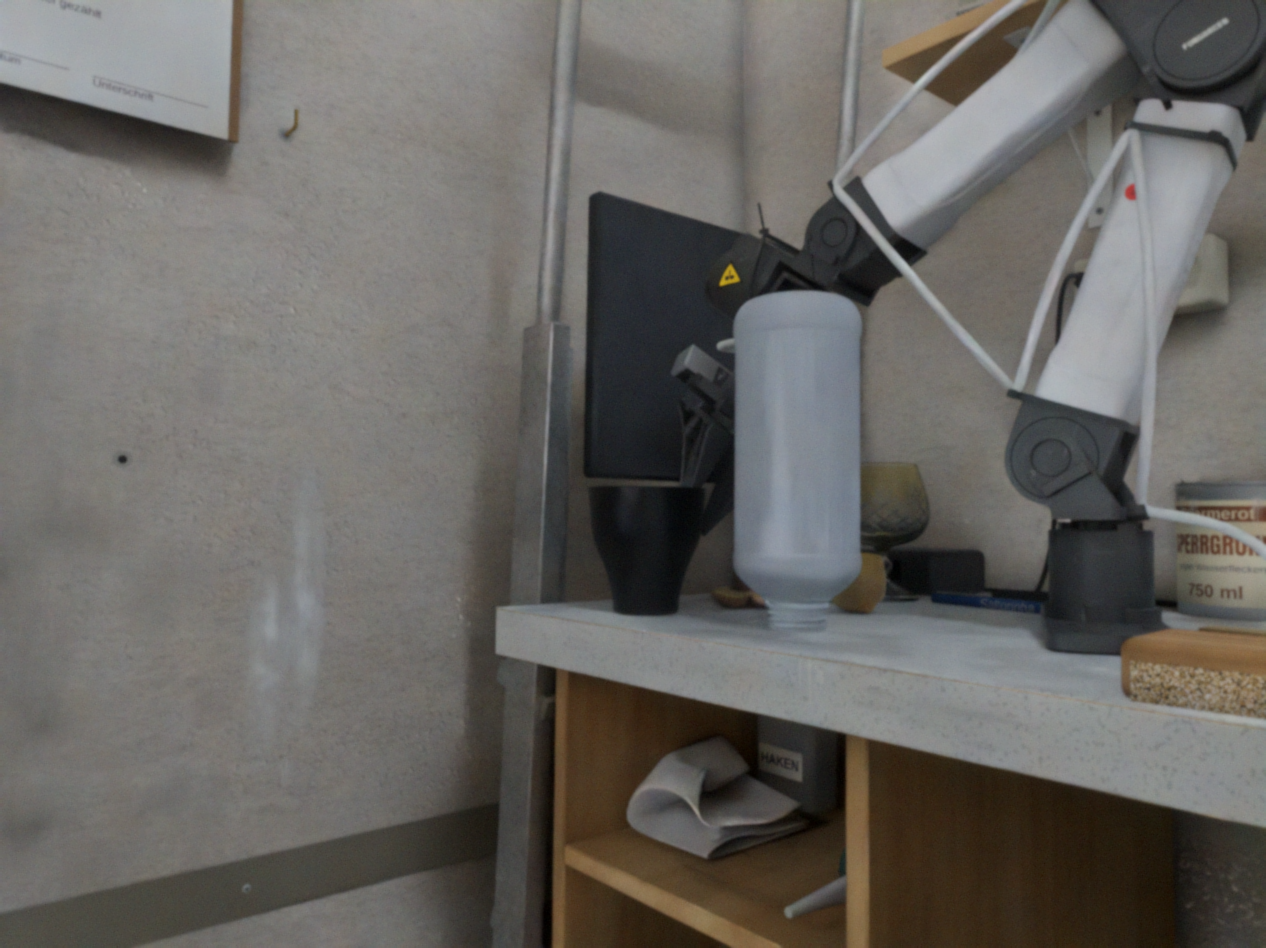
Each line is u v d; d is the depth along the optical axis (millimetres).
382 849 936
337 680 913
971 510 1026
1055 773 404
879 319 1129
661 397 913
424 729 971
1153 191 581
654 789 788
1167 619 716
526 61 1081
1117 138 922
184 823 820
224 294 856
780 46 1271
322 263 916
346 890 911
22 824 743
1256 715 357
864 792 550
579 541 1108
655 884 694
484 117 1042
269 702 870
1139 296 584
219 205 855
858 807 553
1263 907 802
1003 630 634
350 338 933
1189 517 574
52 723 758
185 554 827
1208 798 358
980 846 627
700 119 1262
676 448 924
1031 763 412
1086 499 581
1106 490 574
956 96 959
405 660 960
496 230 1047
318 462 907
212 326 848
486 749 1018
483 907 1009
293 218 899
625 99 1177
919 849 581
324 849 898
